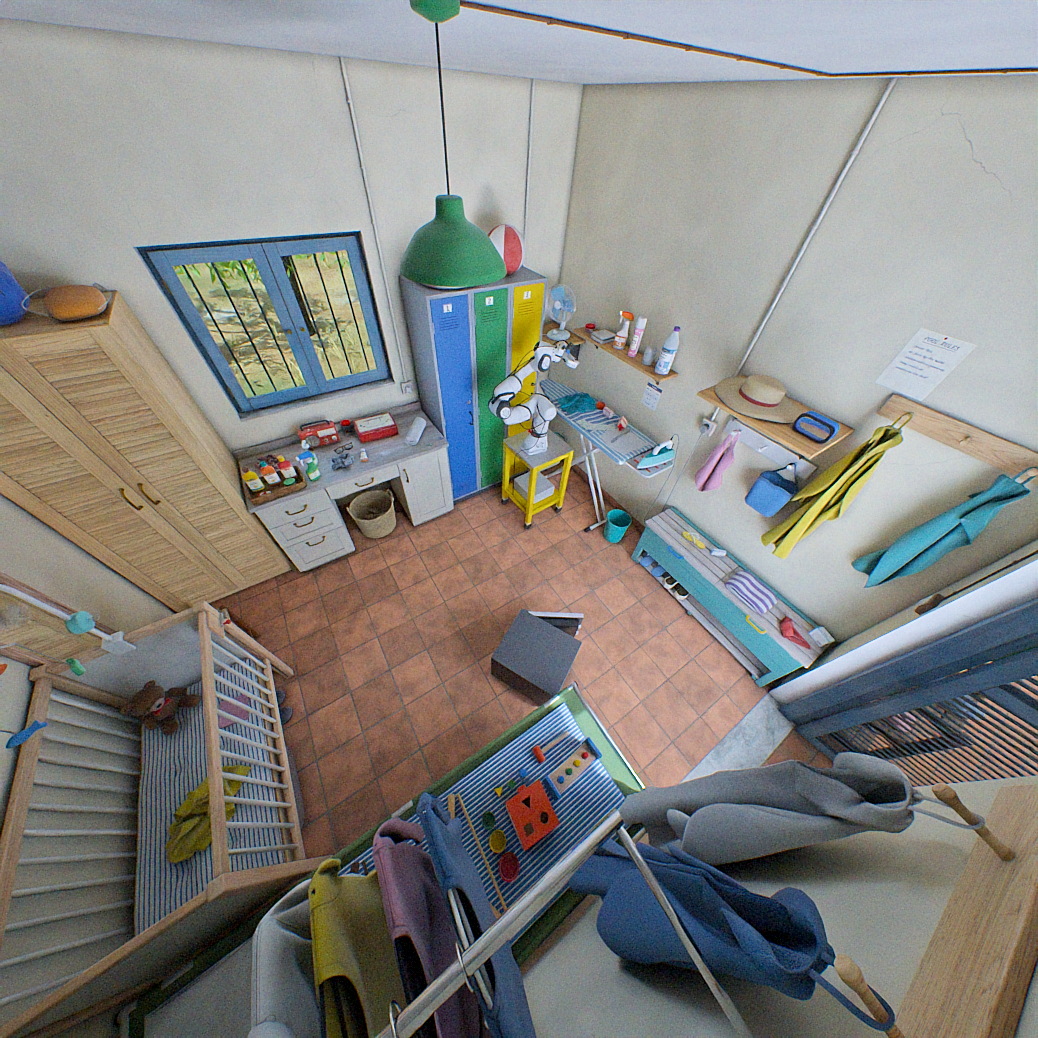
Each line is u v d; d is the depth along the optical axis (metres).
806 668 2.094
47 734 1.273
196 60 1.362
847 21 0.638
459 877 0.654
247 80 1.451
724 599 2.265
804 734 2.087
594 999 0.842
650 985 0.746
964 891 0.449
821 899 0.623
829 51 0.875
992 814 0.509
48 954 1.030
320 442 2.456
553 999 0.972
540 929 1.301
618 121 1.981
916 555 1.537
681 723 2.137
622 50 1.022
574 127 2.188
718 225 1.765
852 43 0.786
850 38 0.747
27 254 1.436
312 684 2.194
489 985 0.591
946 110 1.127
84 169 1.382
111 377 1.480
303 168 1.690
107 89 1.303
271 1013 0.549
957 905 0.442
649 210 2.021
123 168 1.427
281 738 1.724
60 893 1.145
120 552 1.946
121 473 1.710
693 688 2.273
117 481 1.722
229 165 1.566
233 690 1.752
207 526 2.109
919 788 0.680
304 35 1.101
